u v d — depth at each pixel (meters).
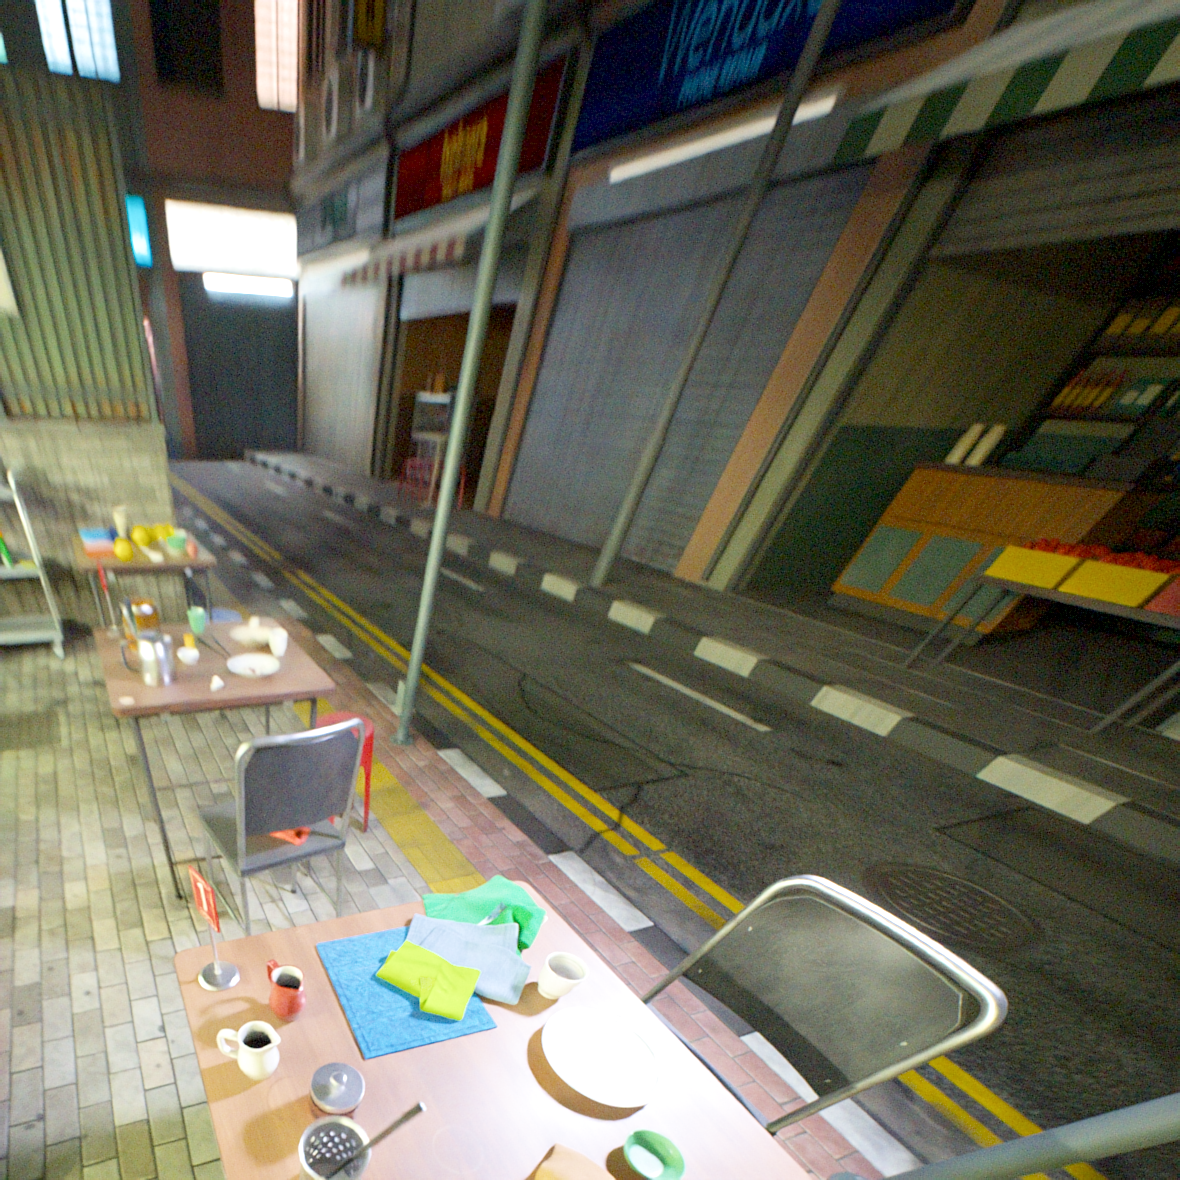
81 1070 1.521
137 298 2.889
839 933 0.813
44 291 2.804
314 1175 0.437
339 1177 0.570
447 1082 0.657
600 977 0.784
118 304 2.912
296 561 5.845
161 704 1.385
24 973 1.756
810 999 0.865
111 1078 1.507
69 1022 1.630
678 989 1.805
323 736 1.121
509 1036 0.707
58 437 3.168
